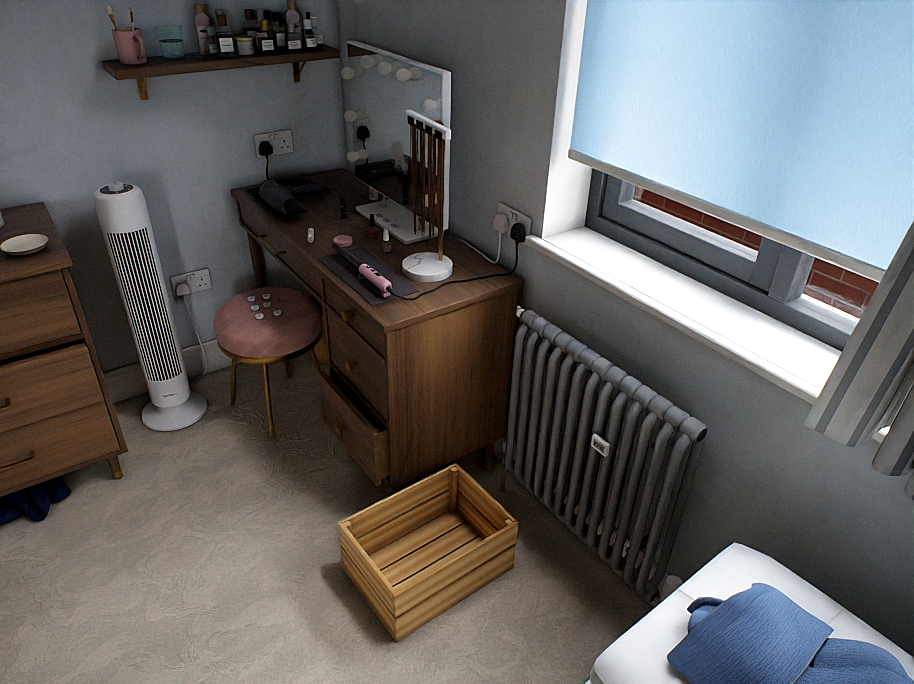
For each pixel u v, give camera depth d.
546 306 1.943
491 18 1.771
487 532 2.065
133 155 2.279
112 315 2.491
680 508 1.629
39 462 2.063
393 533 2.069
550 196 1.810
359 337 1.917
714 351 1.492
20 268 1.779
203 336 2.746
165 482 2.287
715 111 1.364
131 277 2.202
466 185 2.095
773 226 1.335
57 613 1.862
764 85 1.265
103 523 2.132
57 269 1.827
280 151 2.560
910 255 0.955
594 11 1.541
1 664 1.736
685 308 1.558
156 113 2.260
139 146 2.277
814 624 1.099
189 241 2.529
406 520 2.079
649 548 1.650
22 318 1.844
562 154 1.763
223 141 2.430
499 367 2.089
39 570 1.979
